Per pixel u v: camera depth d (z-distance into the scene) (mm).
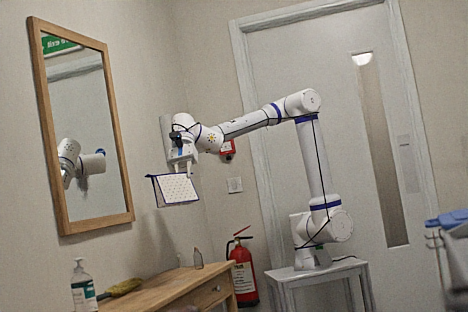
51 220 2228
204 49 3923
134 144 3054
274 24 3862
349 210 3768
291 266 3496
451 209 3550
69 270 2278
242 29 3872
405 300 3679
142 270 2873
